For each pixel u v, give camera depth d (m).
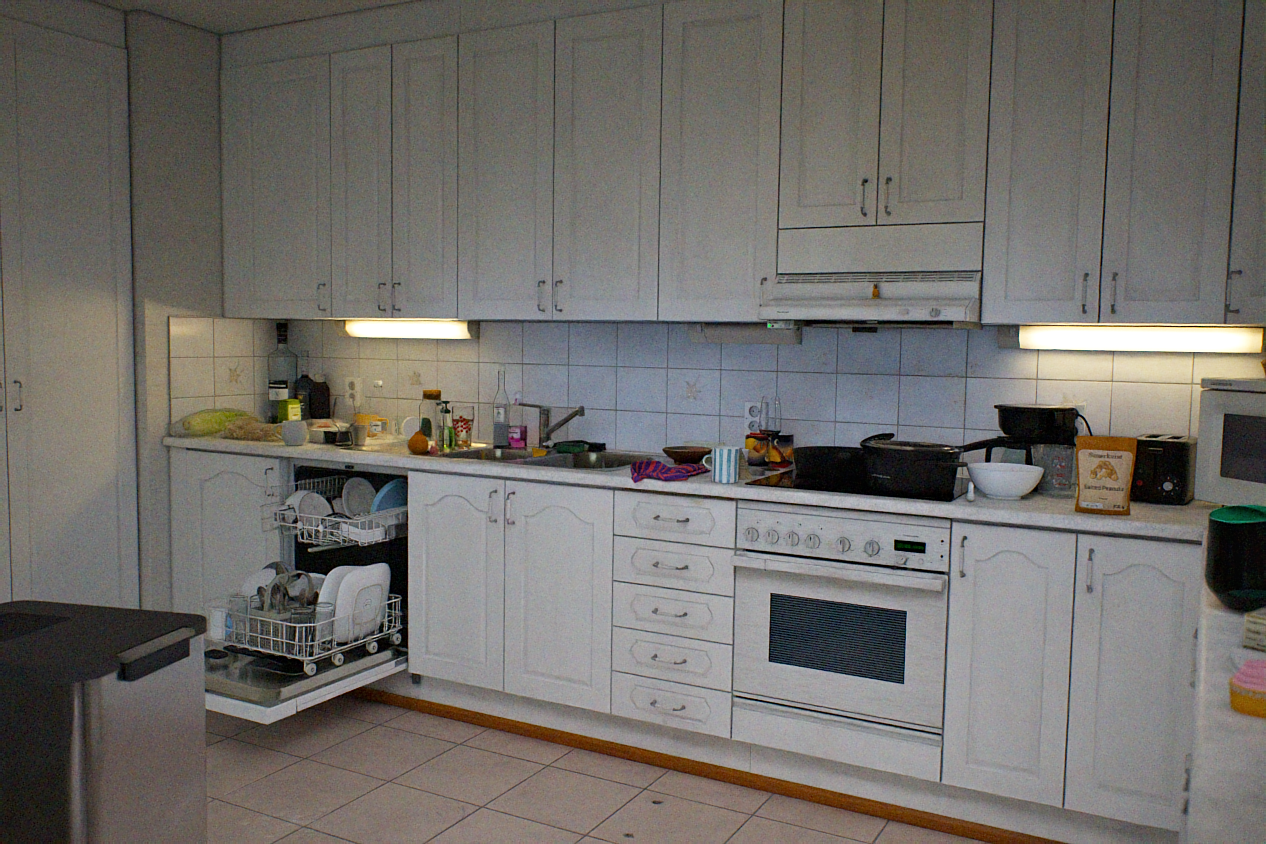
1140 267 2.751
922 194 3.003
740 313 3.287
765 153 3.215
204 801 1.819
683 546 3.129
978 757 2.761
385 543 4.389
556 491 3.329
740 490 2.999
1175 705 2.536
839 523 2.899
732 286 3.294
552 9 3.551
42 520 3.806
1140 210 2.743
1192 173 2.682
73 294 3.864
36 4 3.701
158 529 4.161
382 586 3.629
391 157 3.903
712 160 3.299
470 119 3.722
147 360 4.078
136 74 3.996
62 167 3.802
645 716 3.227
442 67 3.770
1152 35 2.705
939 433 3.348
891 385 3.410
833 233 3.131
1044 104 2.836
